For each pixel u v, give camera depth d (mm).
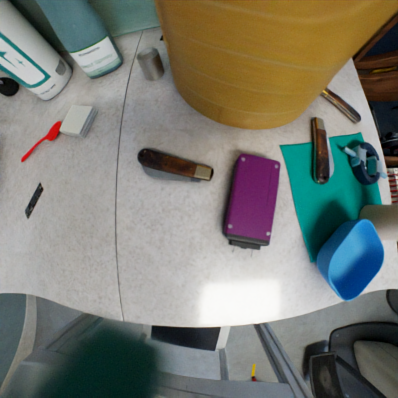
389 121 309
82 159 224
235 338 1003
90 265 206
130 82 237
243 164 185
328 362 808
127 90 235
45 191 222
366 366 845
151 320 194
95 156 223
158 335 793
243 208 179
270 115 183
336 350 908
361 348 866
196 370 972
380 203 198
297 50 87
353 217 199
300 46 83
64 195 219
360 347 871
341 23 69
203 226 207
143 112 228
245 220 178
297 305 189
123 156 221
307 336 969
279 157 213
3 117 250
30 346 1006
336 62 97
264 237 175
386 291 969
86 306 198
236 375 950
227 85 147
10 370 943
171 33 118
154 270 202
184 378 219
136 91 234
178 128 223
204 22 86
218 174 213
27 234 215
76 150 227
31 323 1011
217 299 195
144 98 231
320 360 813
